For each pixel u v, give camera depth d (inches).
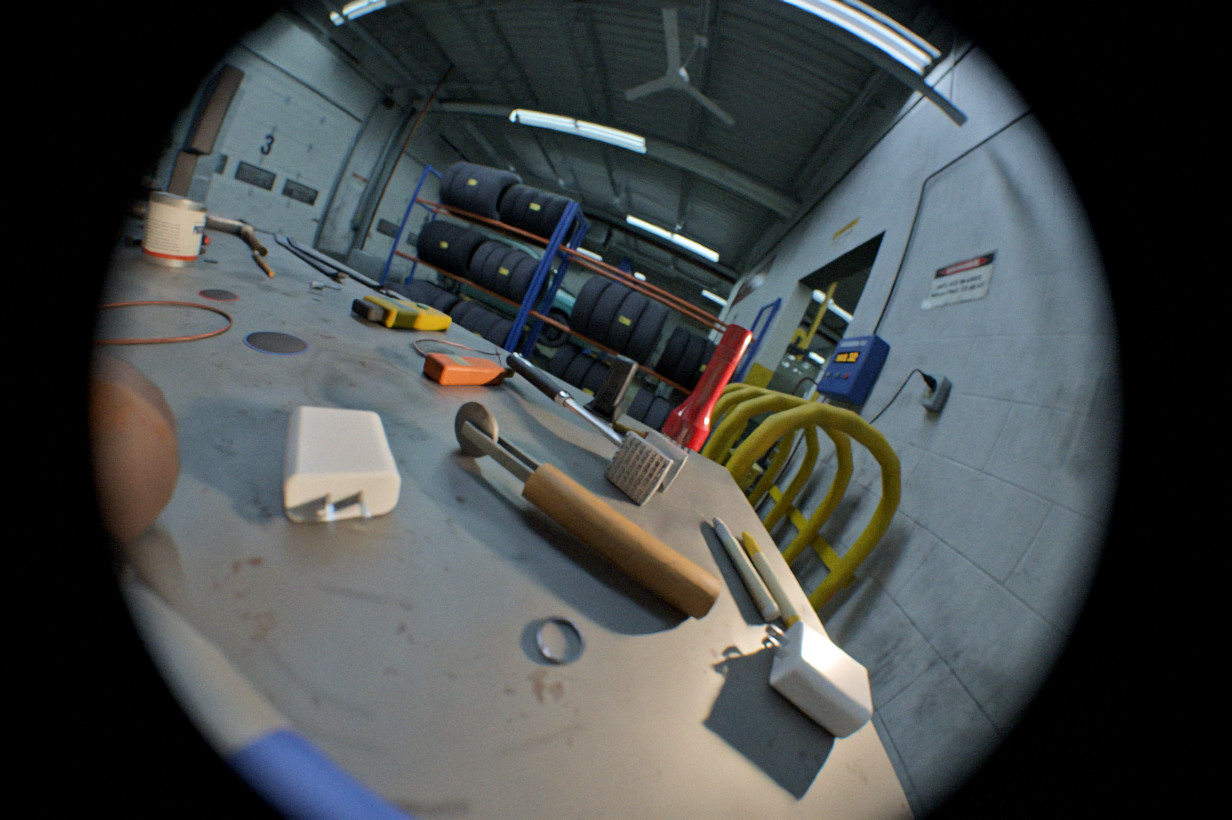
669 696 3.31
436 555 3.94
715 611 5.57
